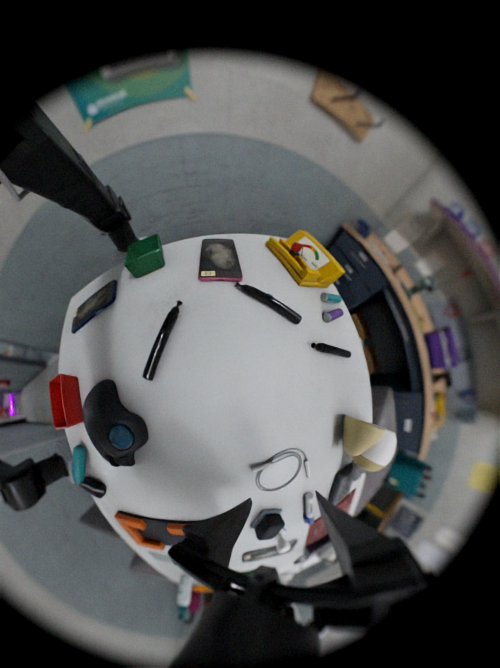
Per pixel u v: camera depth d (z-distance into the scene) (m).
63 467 0.091
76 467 0.081
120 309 0.156
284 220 0.388
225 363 0.137
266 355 0.137
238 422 0.126
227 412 0.128
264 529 0.065
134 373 0.138
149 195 0.201
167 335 0.133
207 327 0.144
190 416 0.128
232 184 0.204
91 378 0.139
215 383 0.134
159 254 0.136
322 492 0.089
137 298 0.157
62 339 0.158
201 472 0.115
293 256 0.139
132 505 0.099
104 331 0.151
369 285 0.312
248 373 0.134
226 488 0.109
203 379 0.135
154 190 0.185
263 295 0.135
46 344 0.697
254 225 0.462
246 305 0.148
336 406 0.120
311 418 0.121
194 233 0.499
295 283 0.156
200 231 0.492
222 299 0.150
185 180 0.171
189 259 0.168
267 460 0.114
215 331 0.143
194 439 0.124
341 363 0.130
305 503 0.085
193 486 0.111
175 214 0.344
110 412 0.103
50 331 0.610
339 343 0.136
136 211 0.256
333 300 0.136
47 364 1.056
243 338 0.141
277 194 0.223
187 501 0.105
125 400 0.133
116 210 0.071
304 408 0.124
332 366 0.130
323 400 0.123
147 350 0.142
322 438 0.113
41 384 1.000
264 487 0.106
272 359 0.136
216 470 0.115
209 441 0.123
